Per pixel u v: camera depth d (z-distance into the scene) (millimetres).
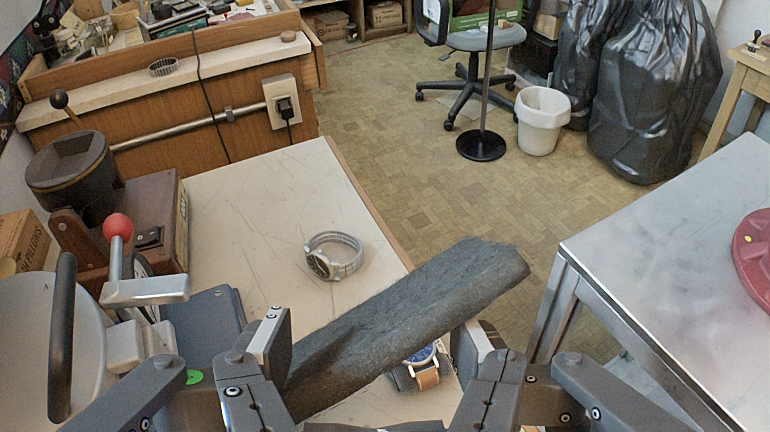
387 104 2396
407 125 2235
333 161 610
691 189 546
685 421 815
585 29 1969
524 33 2163
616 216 500
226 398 71
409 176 1901
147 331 193
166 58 757
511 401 82
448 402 338
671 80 1571
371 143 2086
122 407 63
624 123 1854
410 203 1760
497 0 2381
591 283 428
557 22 2238
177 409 80
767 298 380
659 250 455
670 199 528
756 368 324
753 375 318
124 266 276
